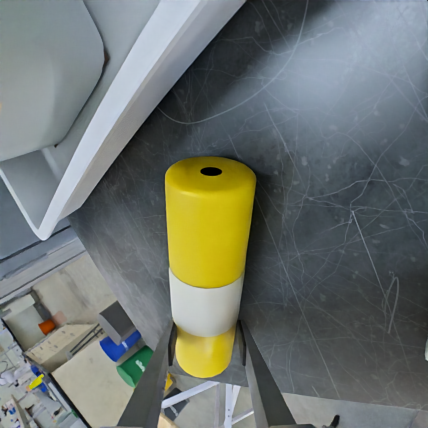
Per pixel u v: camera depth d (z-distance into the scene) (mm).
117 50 162
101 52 164
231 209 125
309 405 1725
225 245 134
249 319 201
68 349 3272
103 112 118
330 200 130
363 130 109
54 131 213
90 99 198
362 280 137
